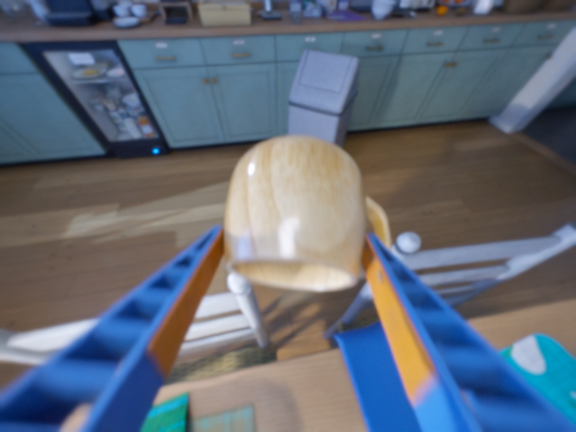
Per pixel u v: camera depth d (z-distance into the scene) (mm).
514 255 433
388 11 1440
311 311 1121
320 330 1065
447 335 75
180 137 1814
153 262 1291
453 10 1687
